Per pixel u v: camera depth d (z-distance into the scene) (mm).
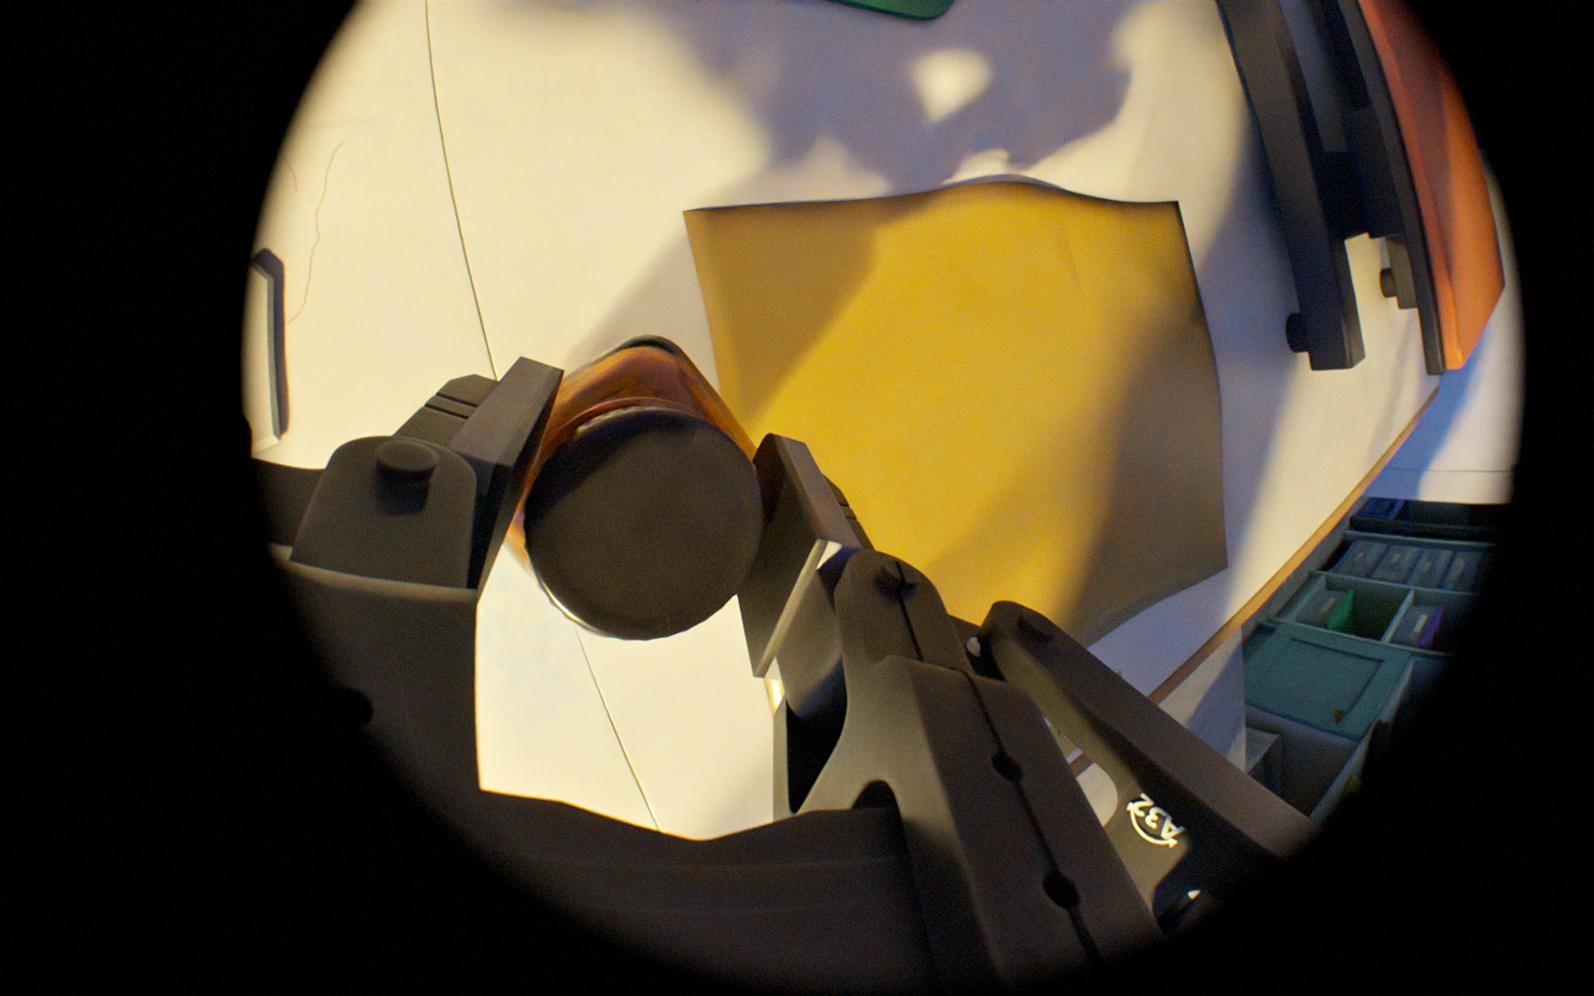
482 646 139
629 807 153
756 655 72
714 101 181
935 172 222
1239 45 328
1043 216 246
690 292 174
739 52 186
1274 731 1473
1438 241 248
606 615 67
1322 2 429
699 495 74
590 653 152
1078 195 260
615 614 68
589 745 150
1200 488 289
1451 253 255
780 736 62
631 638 69
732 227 180
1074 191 261
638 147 168
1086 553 248
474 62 146
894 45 217
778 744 61
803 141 195
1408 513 2375
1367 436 423
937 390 214
